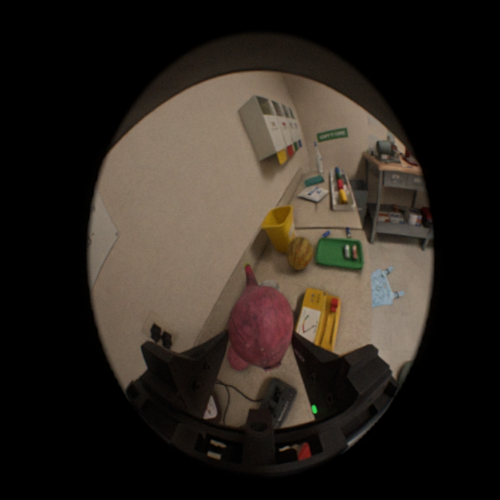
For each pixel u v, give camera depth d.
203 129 0.263
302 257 0.324
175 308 0.255
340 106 0.686
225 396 0.214
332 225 0.447
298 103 0.952
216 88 0.244
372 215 1.047
